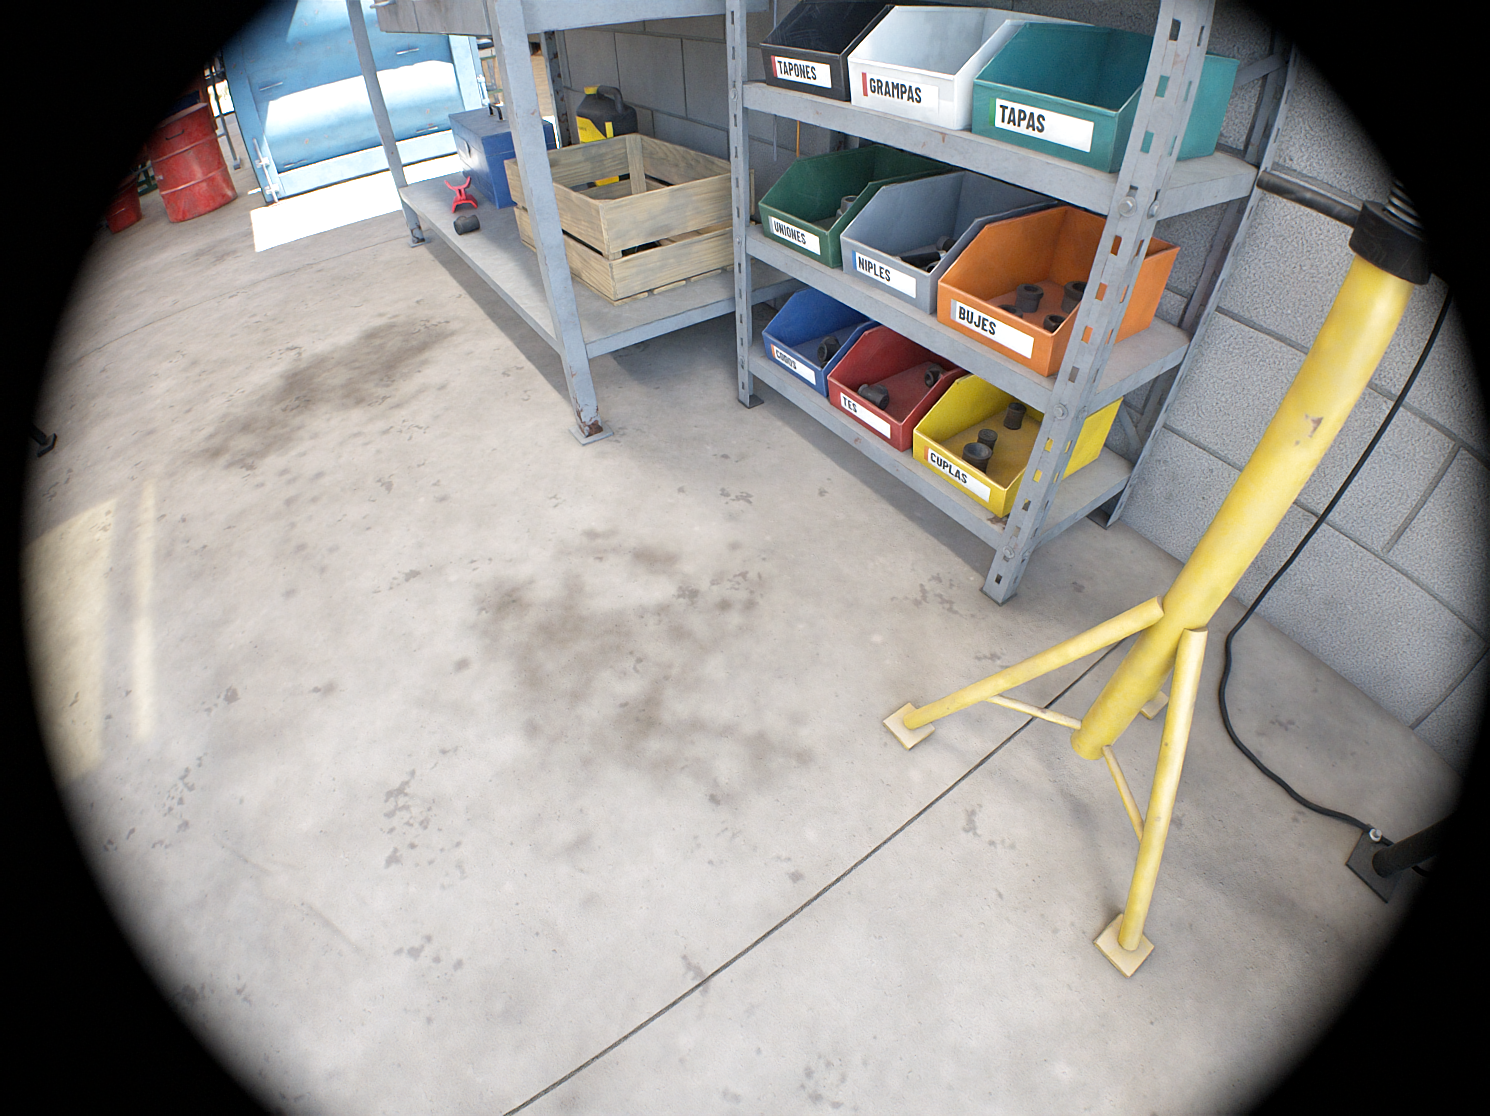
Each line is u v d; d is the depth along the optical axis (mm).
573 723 856
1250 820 739
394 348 1607
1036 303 884
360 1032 592
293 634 960
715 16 1377
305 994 613
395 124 2854
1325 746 802
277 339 1685
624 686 896
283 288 1953
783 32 903
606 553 1078
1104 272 633
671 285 1335
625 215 1183
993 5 878
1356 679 863
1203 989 611
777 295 1379
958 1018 612
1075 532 1103
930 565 1052
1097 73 766
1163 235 849
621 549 1084
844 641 946
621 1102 563
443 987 630
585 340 1185
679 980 642
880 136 790
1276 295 760
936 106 720
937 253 997
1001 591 976
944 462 990
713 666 918
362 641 951
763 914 689
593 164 1543
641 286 1293
